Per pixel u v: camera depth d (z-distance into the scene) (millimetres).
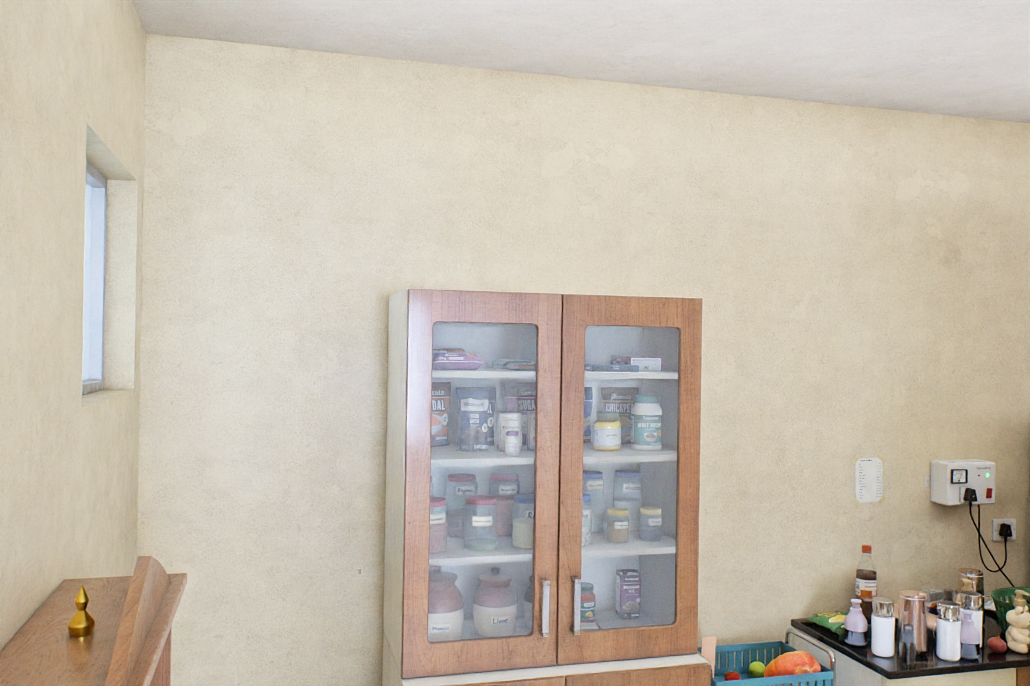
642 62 2799
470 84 2872
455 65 2858
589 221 2982
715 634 3109
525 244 2922
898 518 3312
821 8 2337
